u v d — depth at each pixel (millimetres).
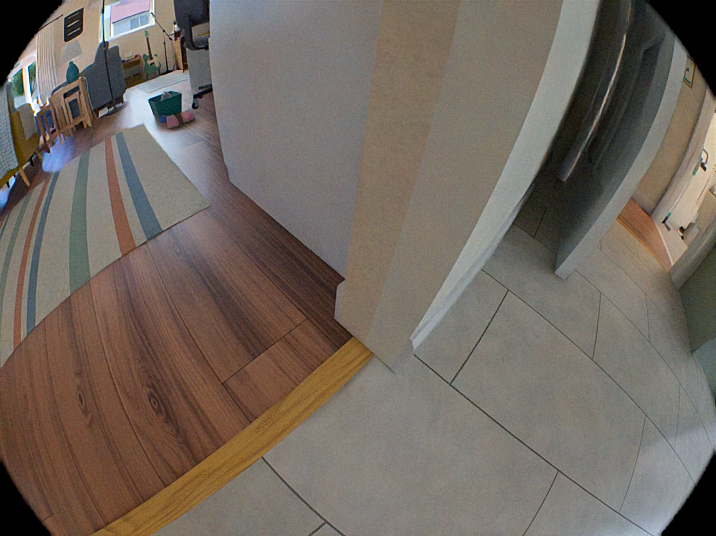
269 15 269
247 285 502
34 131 697
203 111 1212
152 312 431
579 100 828
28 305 343
